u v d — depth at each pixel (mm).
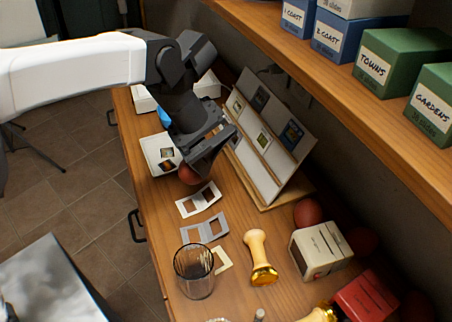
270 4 521
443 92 232
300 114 786
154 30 2550
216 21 1156
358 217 665
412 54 269
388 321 485
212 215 653
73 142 2035
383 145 259
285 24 426
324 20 348
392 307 448
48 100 282
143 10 1351
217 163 766
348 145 638
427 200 226
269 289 536
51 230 1525
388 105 295
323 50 367
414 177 234
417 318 439
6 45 1370
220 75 1085
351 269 562
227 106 816
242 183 713
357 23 322
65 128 2146
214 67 1129
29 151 1964
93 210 1630
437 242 468
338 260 514
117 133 2108
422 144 253
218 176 735
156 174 732
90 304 481
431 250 484
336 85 320
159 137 828
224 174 740
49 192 1711
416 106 265
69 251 1442
